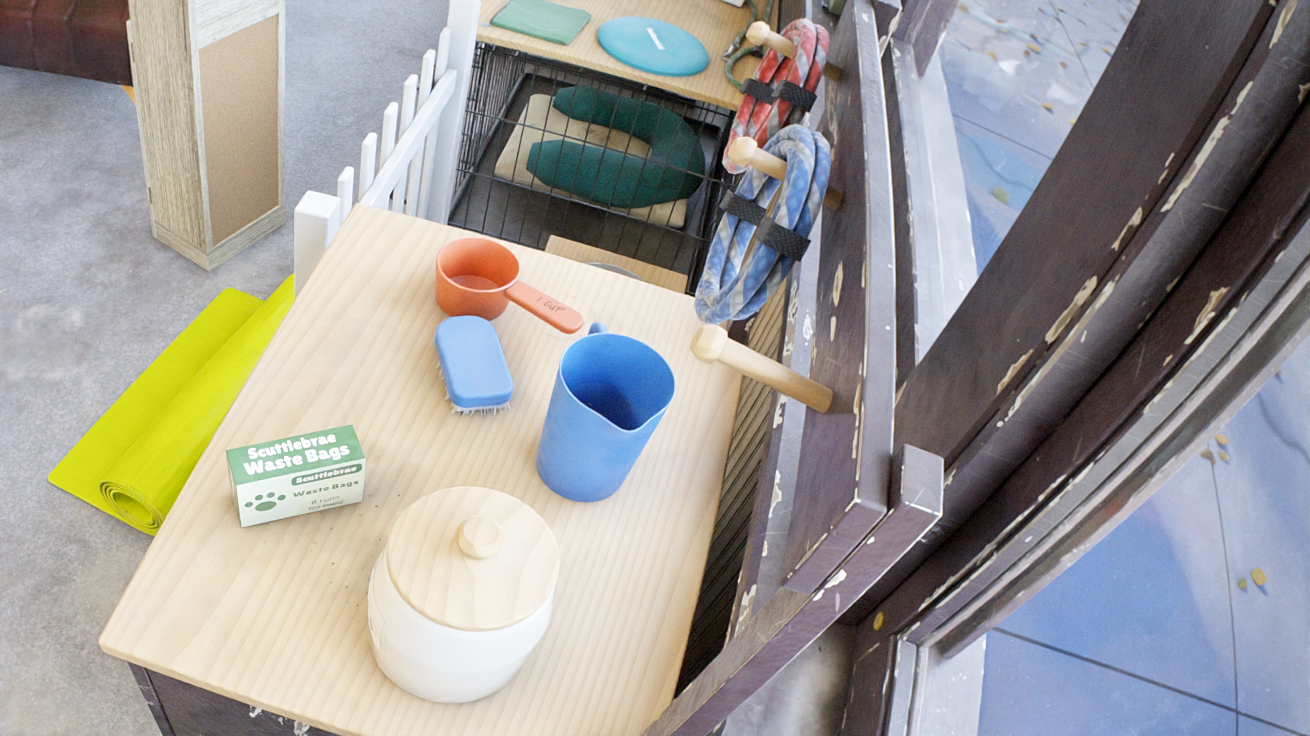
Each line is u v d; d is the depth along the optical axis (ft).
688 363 3.463
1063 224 1.587
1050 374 1.601
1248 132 1.000
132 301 7.012
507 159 7.680
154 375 6.634
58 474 6.181
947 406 2.043
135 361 6.721
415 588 2.349
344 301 3.518
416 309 3.516
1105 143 1.424
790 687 2.467
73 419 6.439
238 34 5.661
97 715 5.387
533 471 3.176
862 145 1.833
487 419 3.274
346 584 2.930
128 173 7.786
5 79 8.555
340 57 8.853
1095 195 1.454
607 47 5.446
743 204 2.233
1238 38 0.931
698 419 3.330
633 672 2.825
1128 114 1.330
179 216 6.914
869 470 1.358
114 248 7.298
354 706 2.732
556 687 2.791
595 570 2.998
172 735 3.607
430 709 2.738
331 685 2.761
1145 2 1.244
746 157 1.912
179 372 6.657
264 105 6.359
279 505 2.956
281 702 2.726
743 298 1.940
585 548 3.037
